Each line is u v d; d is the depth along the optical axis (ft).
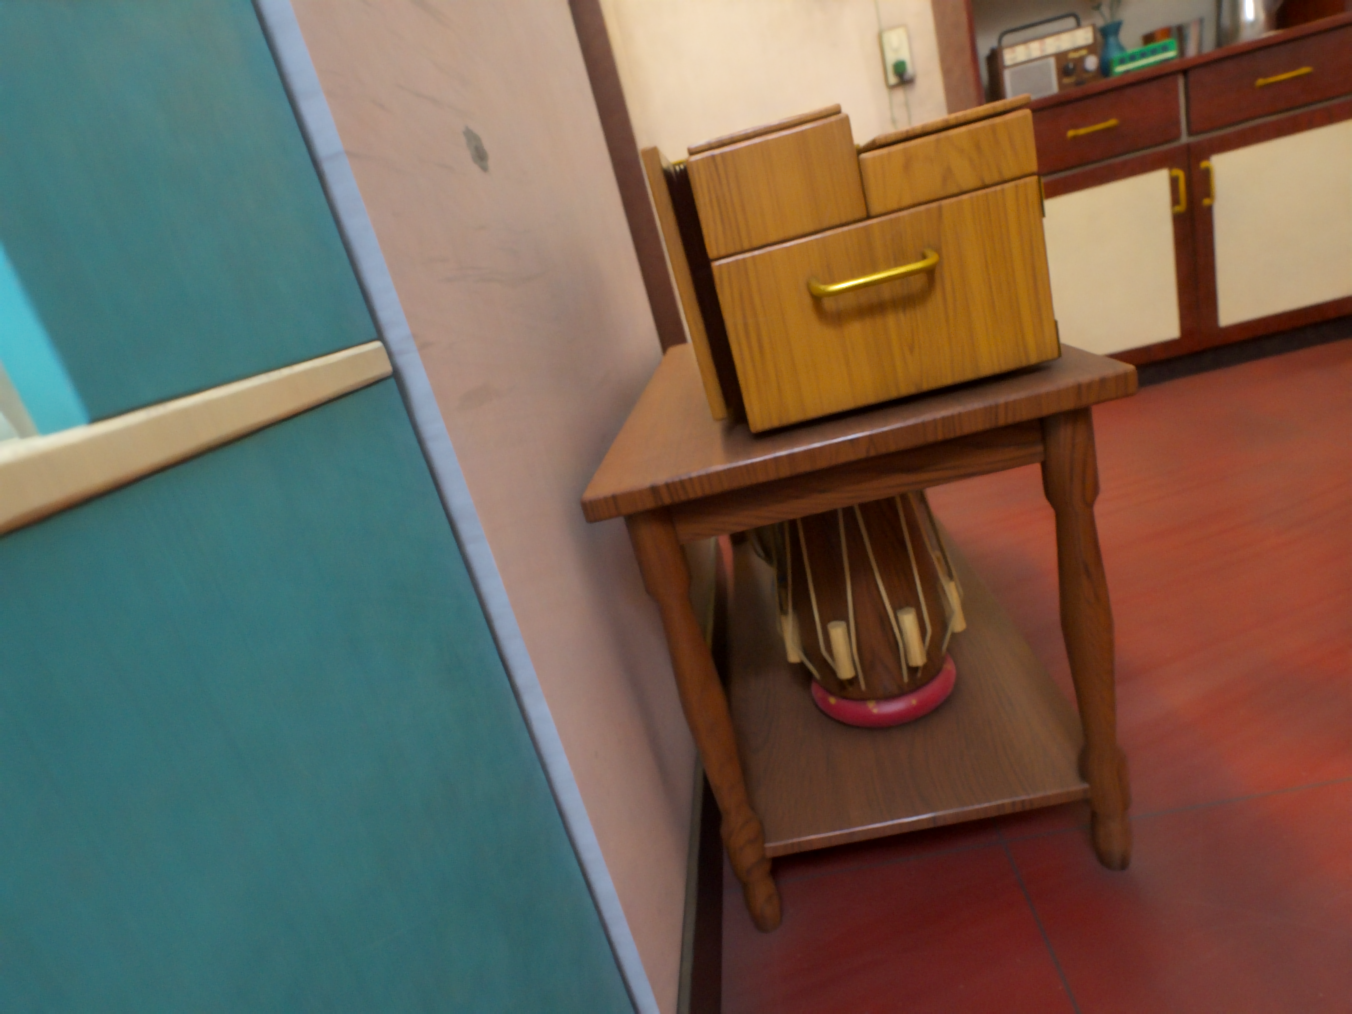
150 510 0.826
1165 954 2.256
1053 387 1.977
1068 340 6.970
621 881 1.913
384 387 1.388
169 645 0.811
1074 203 6.613
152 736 0.767
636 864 2.061
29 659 0.666
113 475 0.783
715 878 2.798
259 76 1.221
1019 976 2.304
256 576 0.961
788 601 3.067
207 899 0.786
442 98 1.930
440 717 1.319
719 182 1.965
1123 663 3.535
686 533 2.233
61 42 0.852
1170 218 6.630
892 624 2.739
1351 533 4.054
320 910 0.938
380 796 1.105
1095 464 2.122
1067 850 2.674
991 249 1.998
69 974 0.640
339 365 1.246
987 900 2.570
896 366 2.098
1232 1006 2.081
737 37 7.496
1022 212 1.969
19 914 0.614
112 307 0.838
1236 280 6.772
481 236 1.984
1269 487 4.751
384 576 1.247
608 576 2.450
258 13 1.293
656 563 2.221
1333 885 2.322
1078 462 2.096
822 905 2.717
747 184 1.965
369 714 1.124
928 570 2.865
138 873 0.719
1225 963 2.190
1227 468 5.144
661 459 2.279
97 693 0.720
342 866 0.994
